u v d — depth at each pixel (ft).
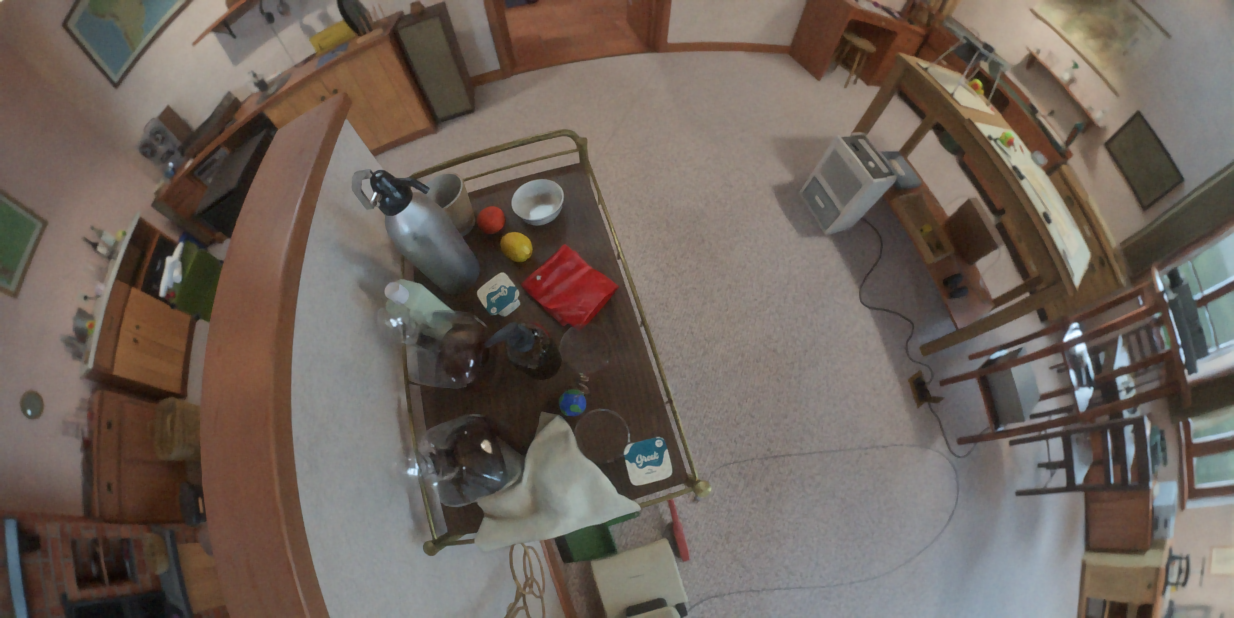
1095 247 2.215
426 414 1.664
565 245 1.952
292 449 0.747
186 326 4.048
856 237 4.989
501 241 1.918
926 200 4.499
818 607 2.803
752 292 4.587
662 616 2.308
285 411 0.771
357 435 1.197
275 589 0.466
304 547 0.607
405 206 1.260
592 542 3.362
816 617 2.739
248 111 3.453
